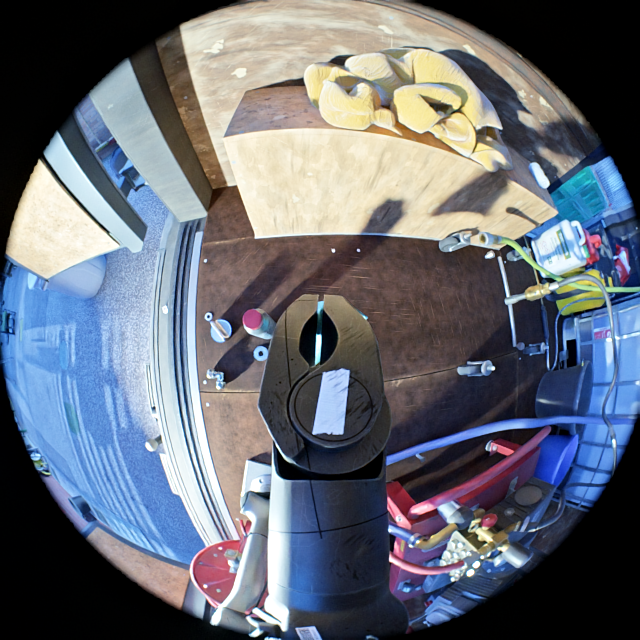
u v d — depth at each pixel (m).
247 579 0.123
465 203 0.421
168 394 0.546
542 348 0.516
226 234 0.560
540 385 0.588
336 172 0.350
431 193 0.403
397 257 0.598
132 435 0.871
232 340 0.519
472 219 0.489
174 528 0.751
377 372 0.114
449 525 0.204
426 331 0.573
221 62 0.156
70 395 0.786
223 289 0.536
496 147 0.217
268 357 0.117
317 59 0.198
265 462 0.476
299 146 0.278
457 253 0.629
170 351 0.511
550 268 0.616
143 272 1.048
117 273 1.020
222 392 0.500
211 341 0.513
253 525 0.278
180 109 0.242
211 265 0.542
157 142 0.247
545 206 0.327
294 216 0.491
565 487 0.147
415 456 0.515
